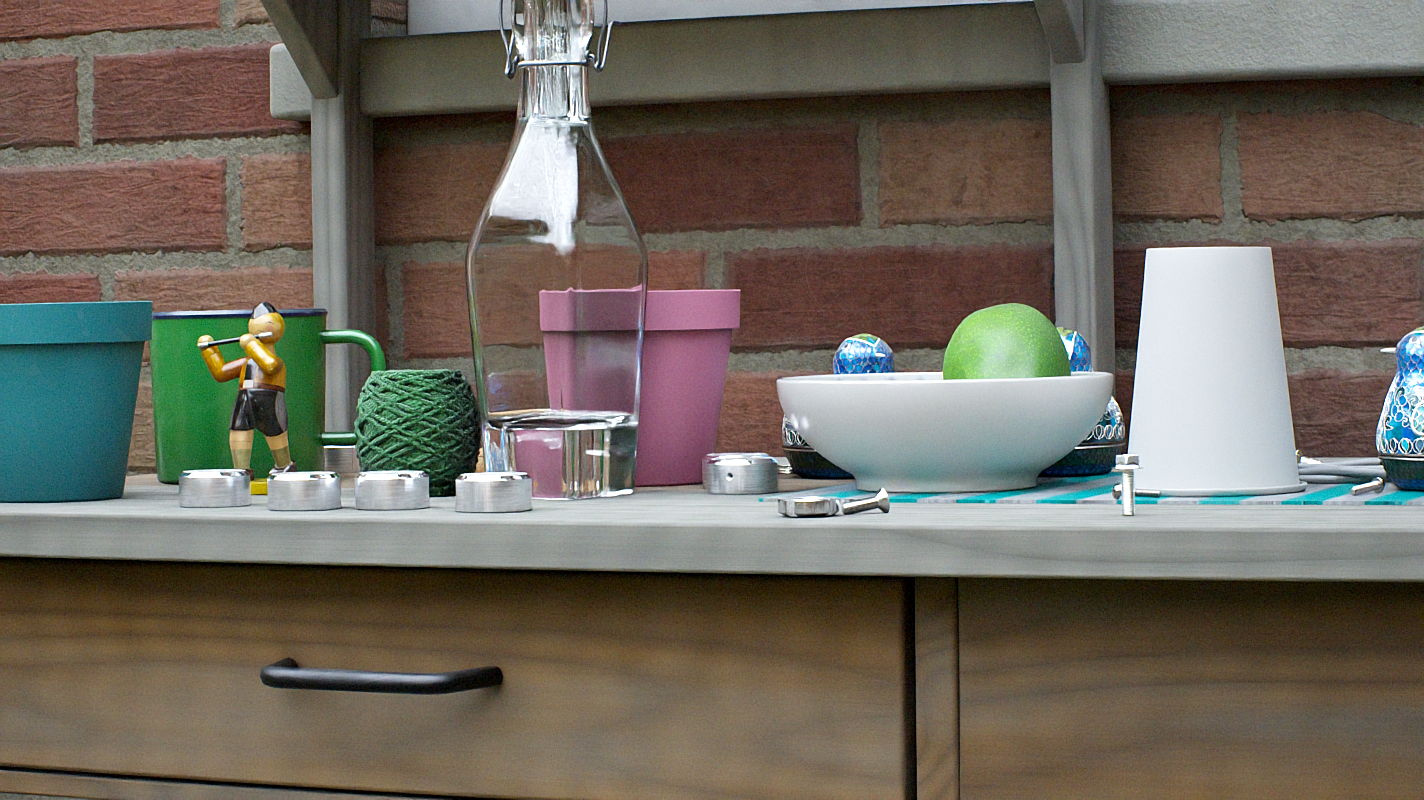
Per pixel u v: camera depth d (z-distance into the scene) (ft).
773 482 5.324
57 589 5.249
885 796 4.679
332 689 4.892
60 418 5.343
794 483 5.596
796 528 4.585
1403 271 6.084
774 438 6.617
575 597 4.869
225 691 5.124
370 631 5.013
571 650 4.874
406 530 4.837
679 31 6.547
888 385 5.029
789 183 6.585
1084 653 4.559
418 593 4.976
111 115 7.240
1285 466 4.945
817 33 6.427
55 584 5.250
